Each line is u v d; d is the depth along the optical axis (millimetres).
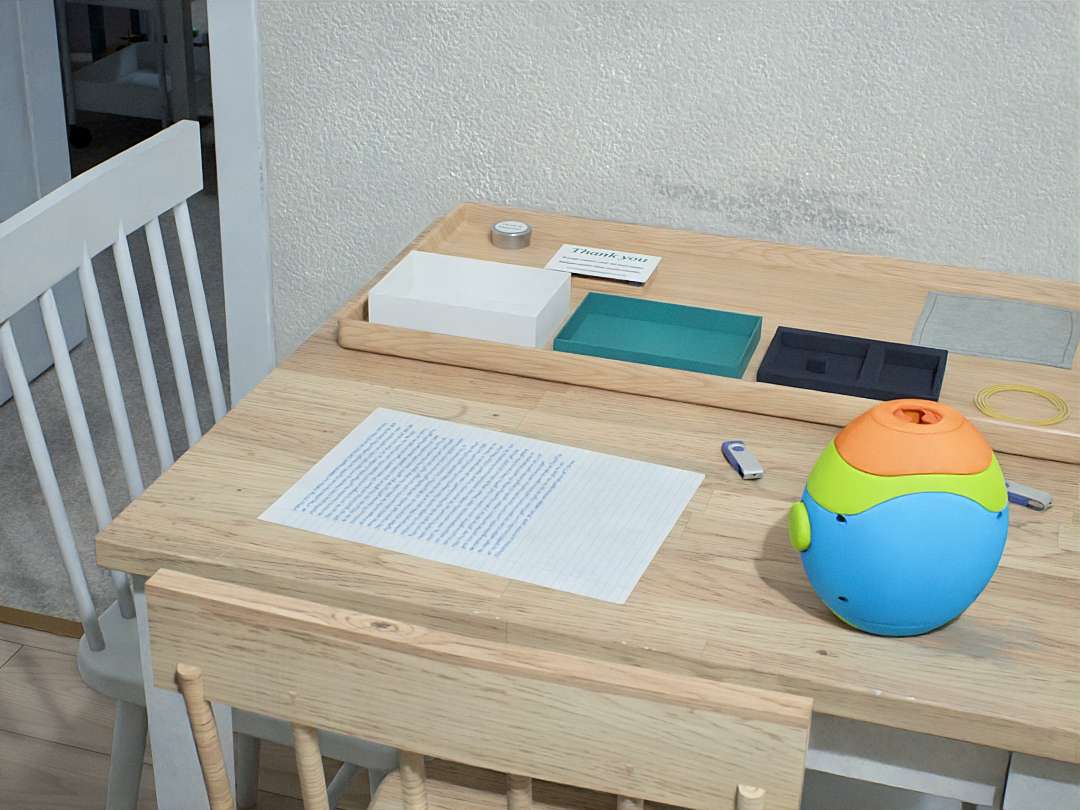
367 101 1901
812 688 1144
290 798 2145
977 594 1176
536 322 1551
